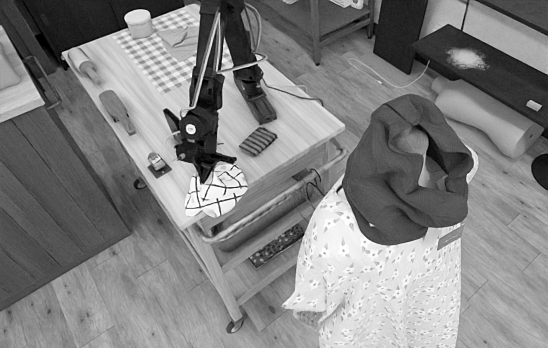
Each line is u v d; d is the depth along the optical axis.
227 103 1.447
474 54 2.405
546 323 1.758
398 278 0.825
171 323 1.779
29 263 1.756
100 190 1.785
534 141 2.411
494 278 1.895
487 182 2.264
